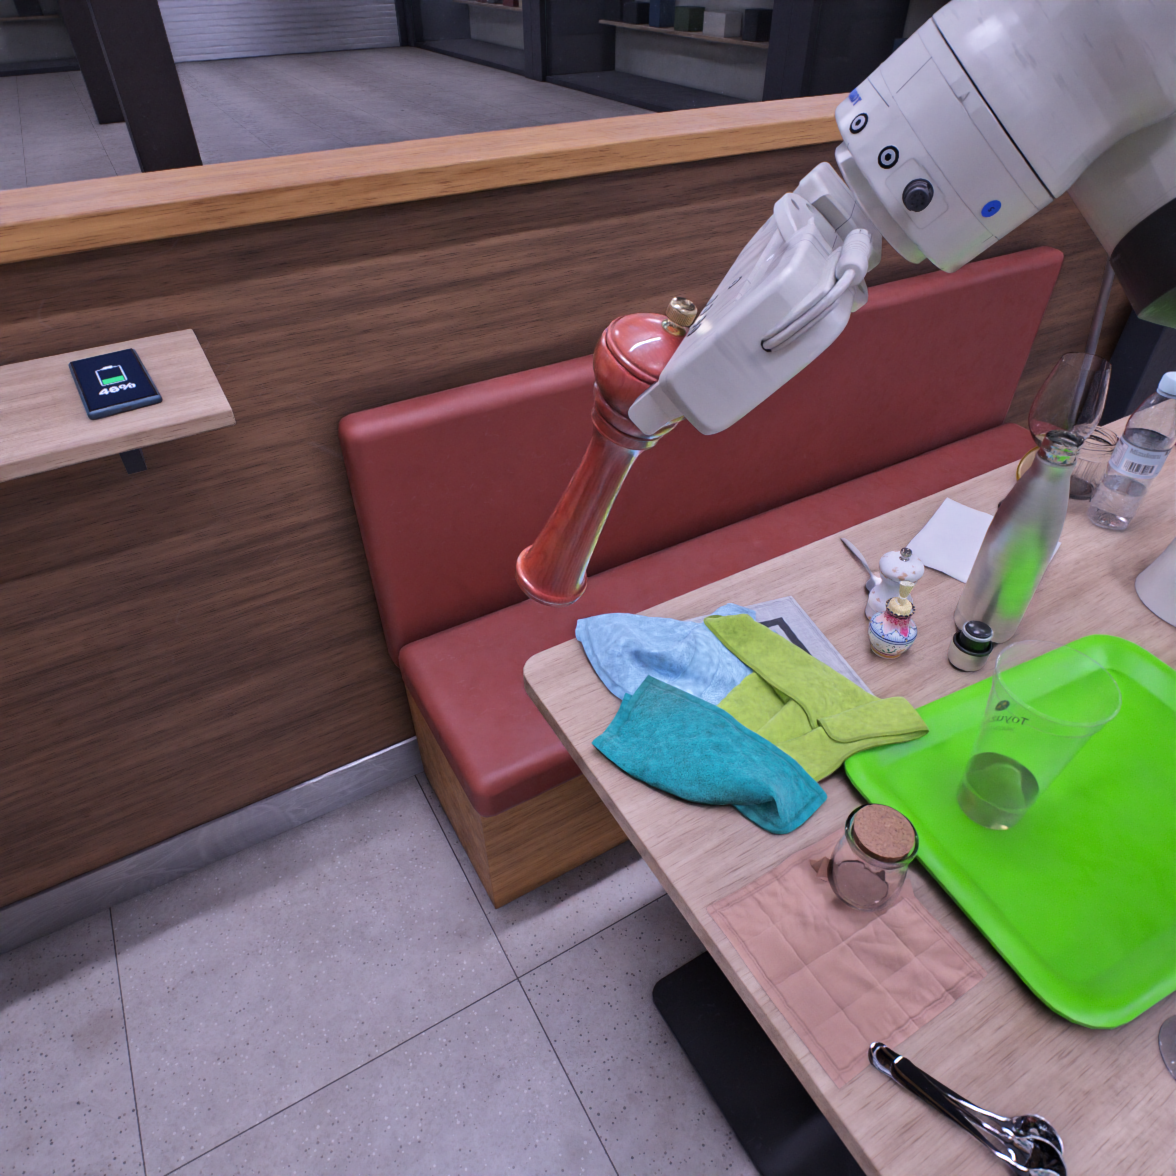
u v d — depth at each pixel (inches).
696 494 59.56
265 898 57.45
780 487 64.31
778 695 32.96
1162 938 25.21
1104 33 10.23
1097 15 10.16
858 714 31.65
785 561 40.69
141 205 33.93
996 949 24.65
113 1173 44.52
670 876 27.27
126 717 48.95
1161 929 25.52
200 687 50.50
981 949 25.25
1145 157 12.76
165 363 35.23
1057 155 11.38
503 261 44.62
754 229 52.19
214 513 44.38
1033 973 23.80
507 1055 49.42
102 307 35.99
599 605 55.36
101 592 43.61
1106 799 29.38
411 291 42.92
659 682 32.85
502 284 45.38
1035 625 36.95
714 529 63.04
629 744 31.25
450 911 56.72
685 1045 49.27
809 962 24.91
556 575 21.06
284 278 39.27
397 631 52.34
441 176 39.56
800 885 26.90
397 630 52.28
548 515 53.15
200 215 35.24
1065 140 11.24
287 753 57.58
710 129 45.73
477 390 46.07
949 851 27.77
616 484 18.94
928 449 72.35
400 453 44.73
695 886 26.98
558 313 48.32
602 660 34.19
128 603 44.79
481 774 44.46
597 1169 44.79
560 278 47.04
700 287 52.65
